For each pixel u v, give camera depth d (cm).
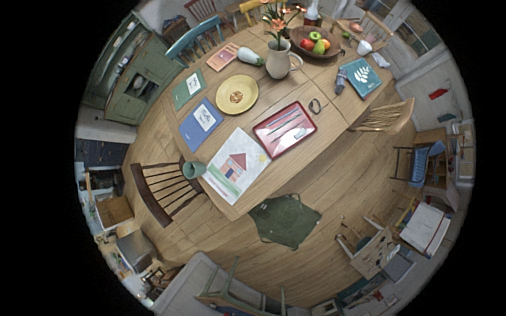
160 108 130.5
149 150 128.7
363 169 128.1
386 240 76.0
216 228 126.2
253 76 54.6
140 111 114.3
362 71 52.5
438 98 50.0
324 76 54.6
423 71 54.5
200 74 54.2
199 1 57.7
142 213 125.6
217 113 53.5
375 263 75.0
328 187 127.6
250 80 52.8
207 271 101.7
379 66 55.2
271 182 53.3
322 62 54.9
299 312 102.6
